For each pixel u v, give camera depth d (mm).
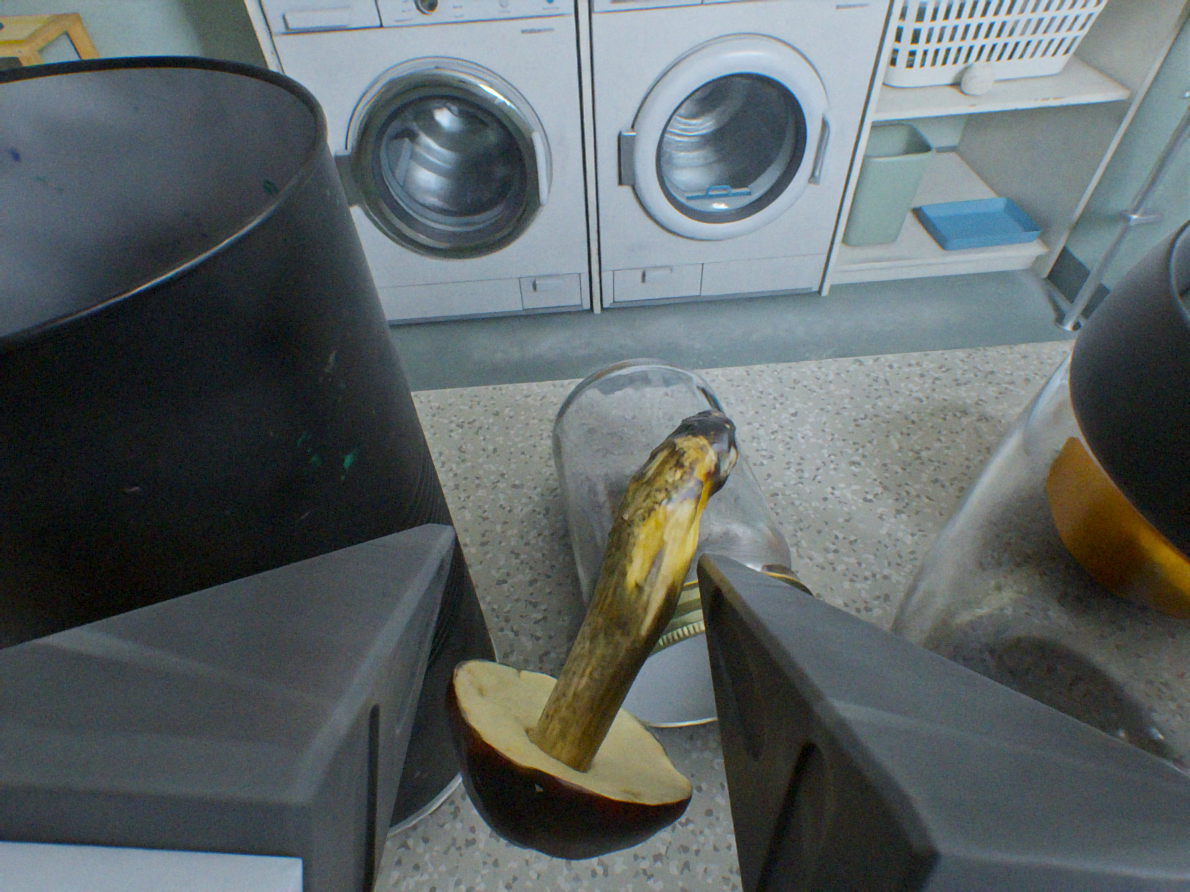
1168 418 108
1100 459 121
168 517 102
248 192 157
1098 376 123
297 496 117
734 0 1353
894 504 301
